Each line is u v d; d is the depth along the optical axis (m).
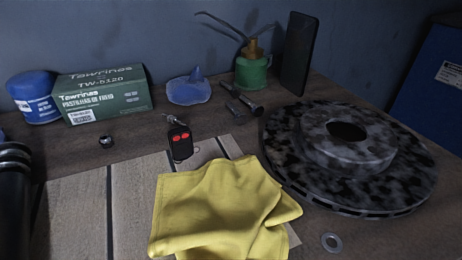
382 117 0.446
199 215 0.286
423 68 0.884
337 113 0.414
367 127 0.382
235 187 0.325
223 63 0.640
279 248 0.271
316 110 0.421
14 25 0.434
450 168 0.372
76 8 0.454
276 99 0.535
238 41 0.621
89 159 0.389
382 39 0.820
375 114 0.454
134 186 0.345
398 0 0.748
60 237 0.286
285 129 0.418
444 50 0.813
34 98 0.431
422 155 0.367
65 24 0.462
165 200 0.325
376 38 0.806
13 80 0.424
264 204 0.293
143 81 0.461
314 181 0.328
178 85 0.491
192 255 0.258
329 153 0.336
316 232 0.291
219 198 0.313
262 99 0.535
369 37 0.791
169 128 0.453
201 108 0.507
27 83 0.419
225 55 0.629
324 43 0.733
